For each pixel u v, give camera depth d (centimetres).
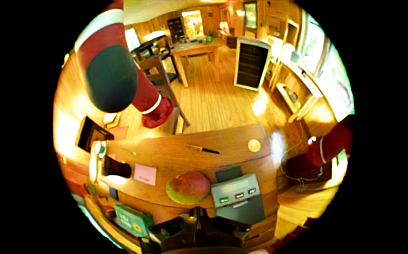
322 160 13.9
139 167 33.2
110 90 9.1
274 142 98.8
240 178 22.2
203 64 215.0
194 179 21.8
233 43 256.6
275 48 111.6
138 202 24.2
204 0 140.8
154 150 37.2
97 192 21.0
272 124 111.9
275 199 19.9
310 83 58.5
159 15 233.3
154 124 42.5
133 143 40.1
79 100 64.8
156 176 31.2
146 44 83.0
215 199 19.1
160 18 258.8
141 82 29.4
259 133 35.4
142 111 36.6
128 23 130.7
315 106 67.2
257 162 29.7
